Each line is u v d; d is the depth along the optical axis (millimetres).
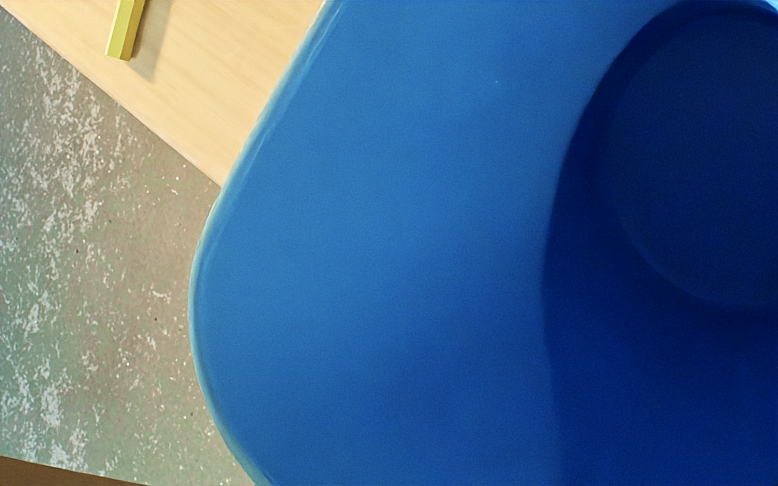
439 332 131
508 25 118
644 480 129
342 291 119
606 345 153
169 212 1314
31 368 1448
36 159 1458
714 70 168
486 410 127
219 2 273
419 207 131
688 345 162
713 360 157
